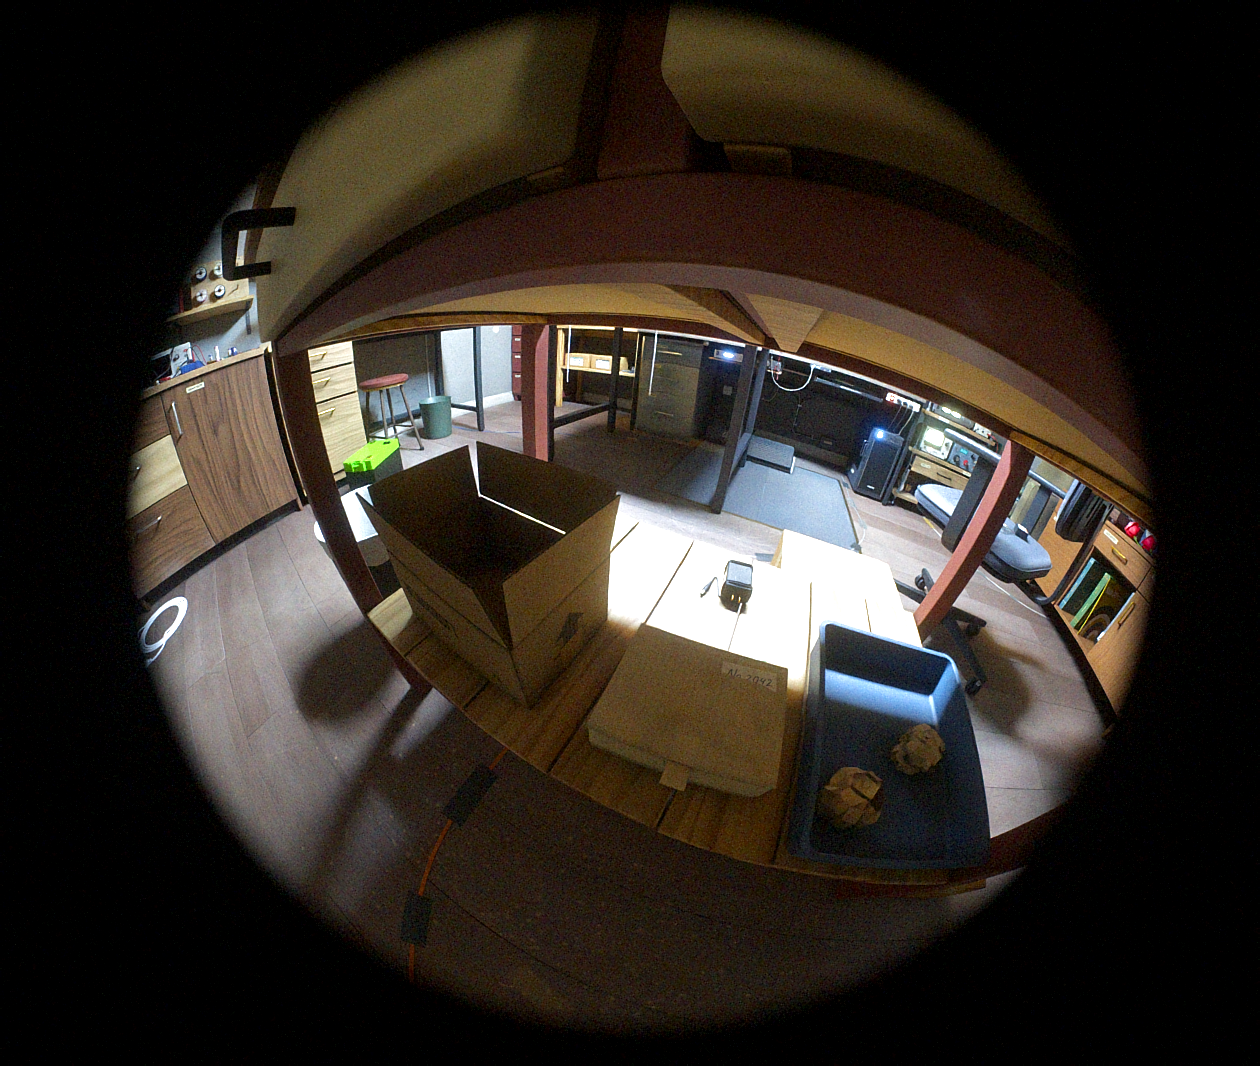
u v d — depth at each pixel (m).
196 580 0.507
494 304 0.343
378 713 0.493
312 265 0.058
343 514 0.346
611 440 2.103
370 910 0.161
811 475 2.016
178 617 0.355
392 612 0.424
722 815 0.255
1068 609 0.692
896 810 0.223
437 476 0.424
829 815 0.231
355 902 0.159
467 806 0.395
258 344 0.797
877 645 0.407
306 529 0.943
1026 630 0.805
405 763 0.426
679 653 0.367
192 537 0.494
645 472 1.707
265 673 0.431
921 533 1.505
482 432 2.069
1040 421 0.141
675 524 1.300
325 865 0.185
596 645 0.447
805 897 0.281
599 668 0.414
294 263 0.066
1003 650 0.732
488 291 0.082
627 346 2.663
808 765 0.272
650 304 0.320
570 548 0.307
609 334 2.623
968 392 0.231
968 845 0.131
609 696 0.310
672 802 0.268
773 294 0.056
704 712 0.301
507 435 2.039
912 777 0.255
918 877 0.140
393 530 0.262
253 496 0.772
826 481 1.963
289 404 0.229
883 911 0.210
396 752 0.438
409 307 0.093
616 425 2.422
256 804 0.188
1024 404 0.127
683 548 0.672
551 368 1.450
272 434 0.802
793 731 0.343
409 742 0.466
